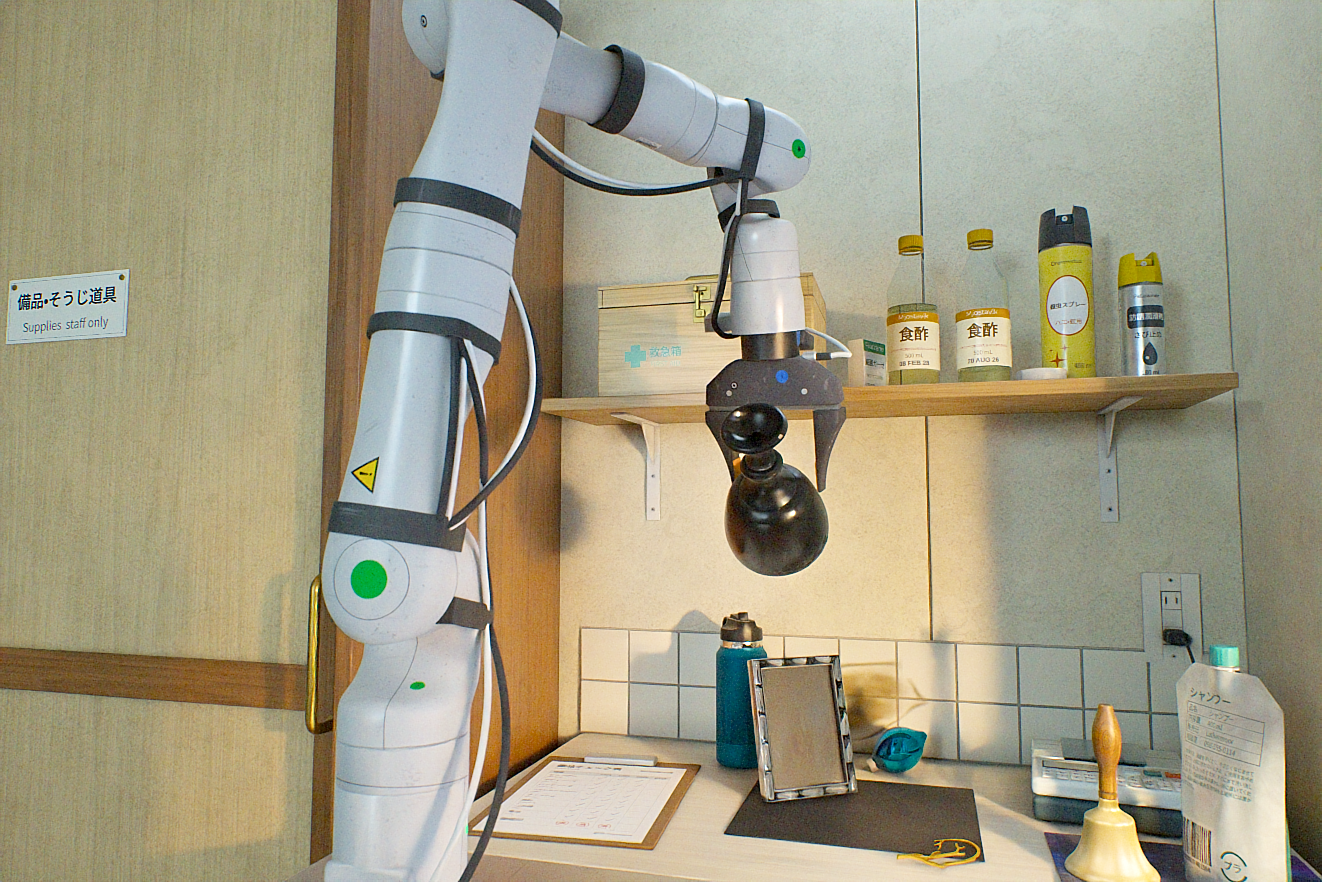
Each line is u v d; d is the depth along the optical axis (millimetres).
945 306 1316
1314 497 960
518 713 1296
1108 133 1270
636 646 1401
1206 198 1228
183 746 1037
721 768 1220
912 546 1302
